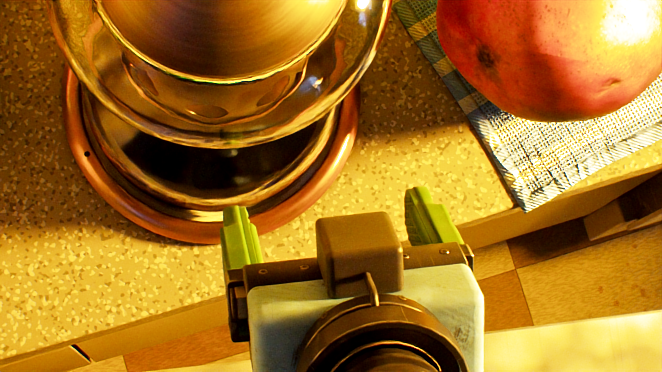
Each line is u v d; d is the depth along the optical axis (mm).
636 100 928
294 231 893
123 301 876
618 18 818
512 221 1466
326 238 598
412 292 597
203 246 886
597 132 921
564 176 912
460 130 915
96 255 879
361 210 899
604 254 1847
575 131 920
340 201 899
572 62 818
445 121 915
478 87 866
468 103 917
